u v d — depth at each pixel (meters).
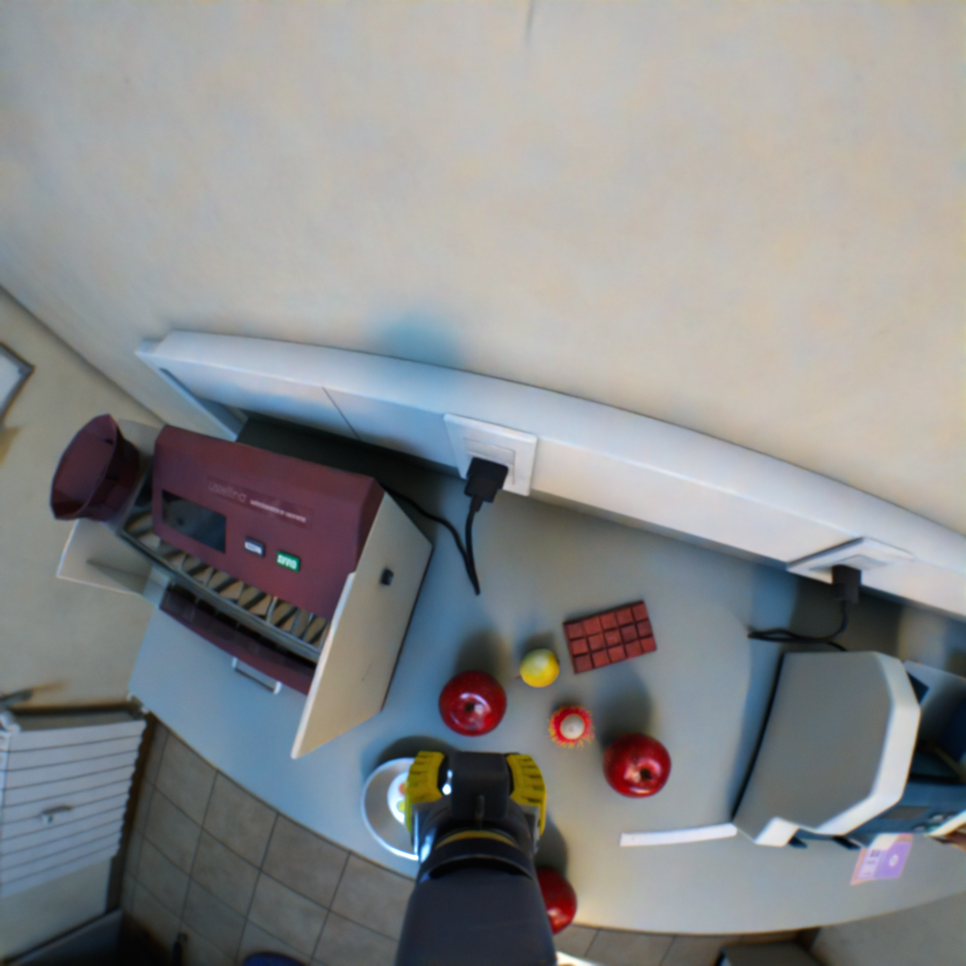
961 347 0.104
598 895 0.291
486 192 0.160
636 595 0.447
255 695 0.418
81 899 0.515
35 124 0.099
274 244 0.228
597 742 0.378
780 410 0.220
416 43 0.093
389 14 0.081
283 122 0.134
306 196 0.183
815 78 0.058
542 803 0.144
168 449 0.297
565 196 0.150
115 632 0.954
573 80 0.097
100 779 0.738
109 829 0.719
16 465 0.563
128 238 0.237
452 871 0.086
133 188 0.179
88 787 0.679
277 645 0.426
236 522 0.286
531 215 0.166
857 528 0.233
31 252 0.270
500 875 0.081
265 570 0.285
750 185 0.109
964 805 0.122
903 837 0.228
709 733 0.366
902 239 0.088
